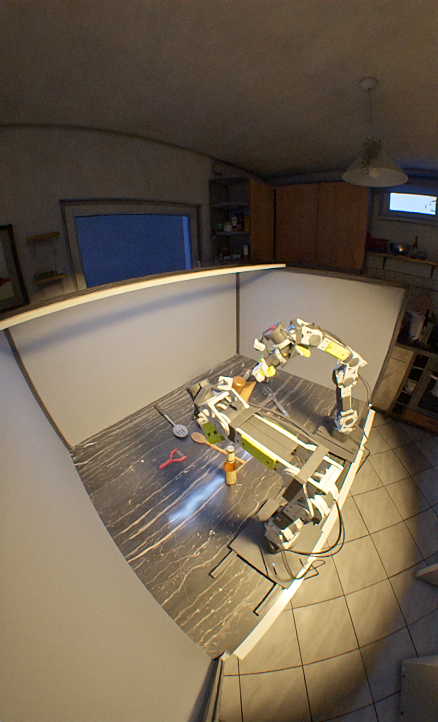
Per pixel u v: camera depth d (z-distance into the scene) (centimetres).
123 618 18.0
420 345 143.5
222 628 30.9
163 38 30.9
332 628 50.0
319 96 64.2
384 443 154.9
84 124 76.7
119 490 70.9
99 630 11.7
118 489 71.2
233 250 192.6
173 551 51.6
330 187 156.6
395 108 54.9
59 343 74.0
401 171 56.7
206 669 17.3
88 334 82.8
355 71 40.0
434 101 37.1
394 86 40.2
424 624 34.2
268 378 140.4
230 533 57.4
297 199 183.6
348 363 65.9
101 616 14.6
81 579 18.8
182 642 23.5
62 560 18.7
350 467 77.0
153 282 60.7
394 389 166.1
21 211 79.4
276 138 119.6
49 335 70.0
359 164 64.9
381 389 175.8
